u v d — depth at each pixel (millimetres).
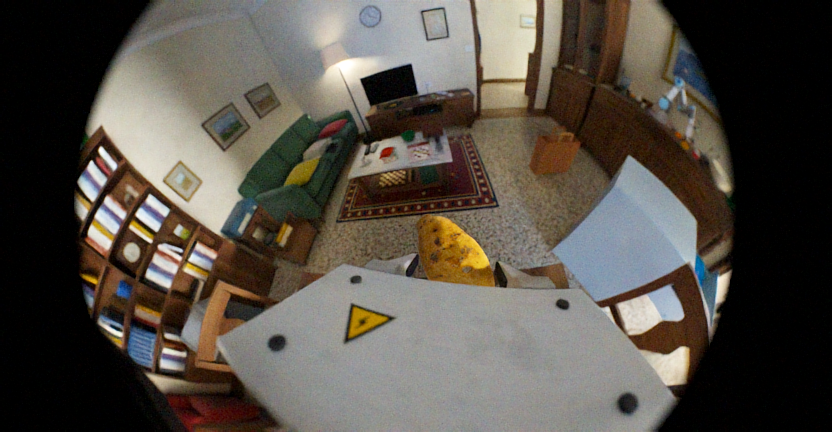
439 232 130
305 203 1447
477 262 111
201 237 935
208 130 960
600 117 981
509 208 1309
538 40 1232
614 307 310
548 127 1823
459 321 51
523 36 2261
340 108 2382
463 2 1086
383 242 1443
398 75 1798
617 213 450
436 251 124
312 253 1572
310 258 1541
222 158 1173
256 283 1249
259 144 1635
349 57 1733
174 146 652
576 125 1423
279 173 1708
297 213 1540
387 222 1560
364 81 1865
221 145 1132
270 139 1798
